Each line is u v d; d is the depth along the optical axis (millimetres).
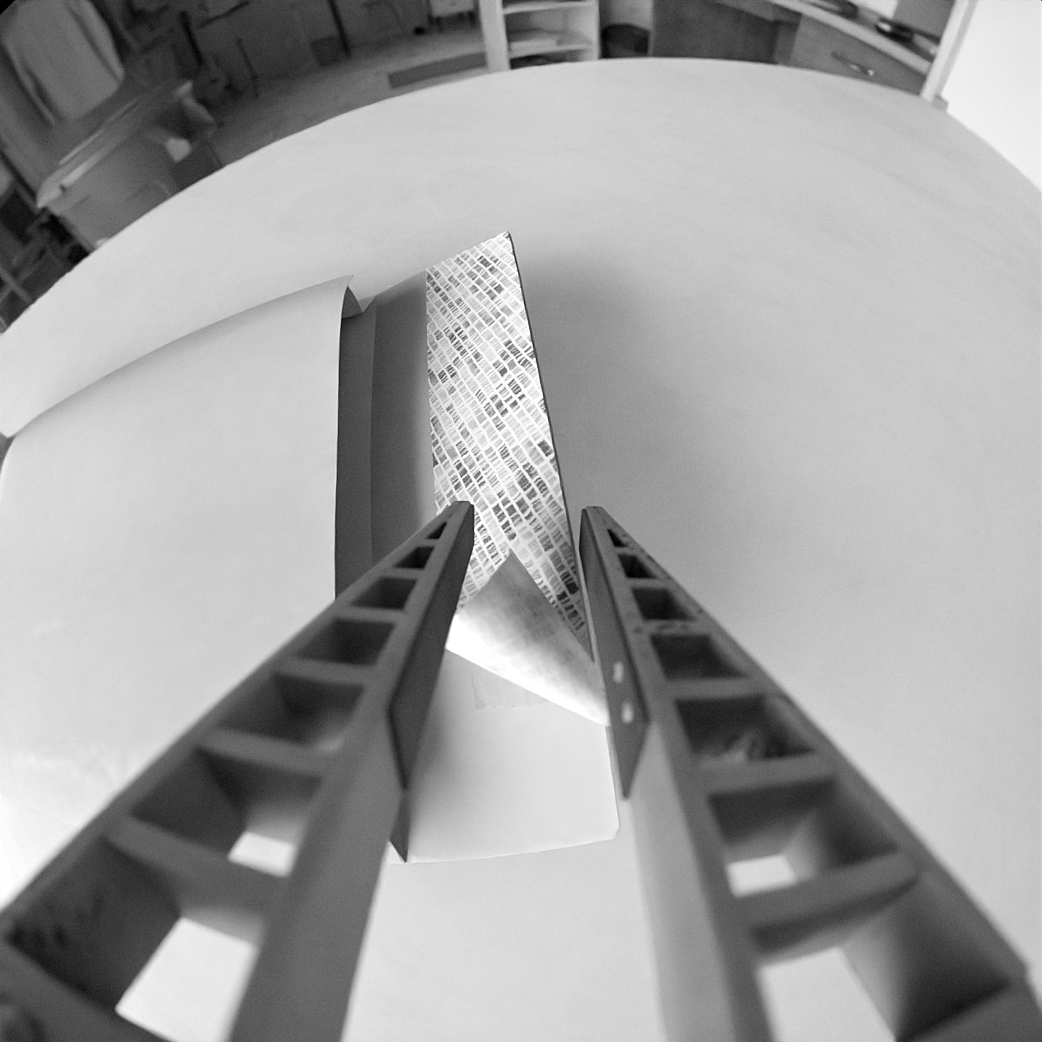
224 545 132
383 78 1997
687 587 140
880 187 214
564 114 253
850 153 231
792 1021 84
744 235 193
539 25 1363
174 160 779
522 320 143
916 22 438
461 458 141
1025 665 114
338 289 159
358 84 2014
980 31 165
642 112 250
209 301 213
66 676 122
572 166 222
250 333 156
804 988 89
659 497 150
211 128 780
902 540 137
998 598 124
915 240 193
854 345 166
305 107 1971
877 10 466
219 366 153
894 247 190
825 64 616
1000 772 102
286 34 2244
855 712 121
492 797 111
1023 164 246
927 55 412
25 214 1759
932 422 151
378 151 254
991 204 217
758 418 157
